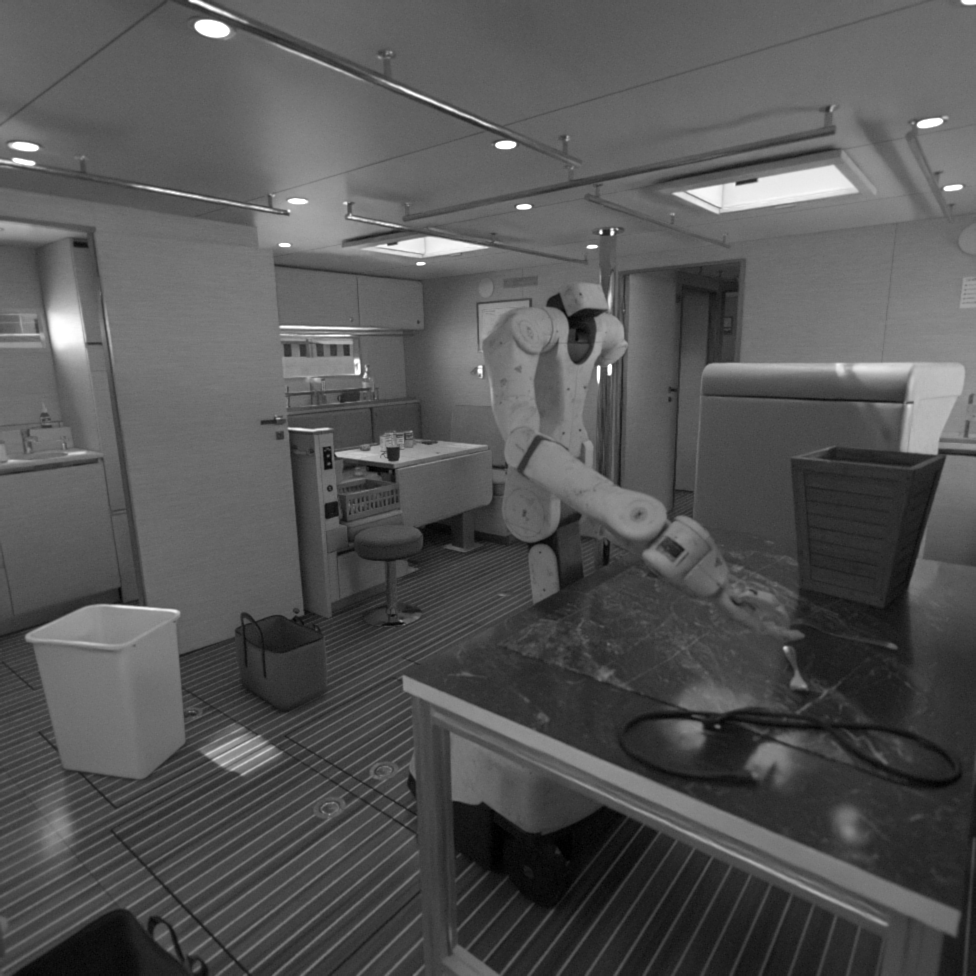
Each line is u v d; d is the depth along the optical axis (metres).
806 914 1.576
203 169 2.171
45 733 2.410
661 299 4.771
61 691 2.101
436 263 4.496
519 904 1.621
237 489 3.101
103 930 1.311
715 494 2.844
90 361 3.415
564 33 1.295
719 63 1.444
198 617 3.053
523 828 1.546
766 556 1.737
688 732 0.948
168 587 2.937
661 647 1.215
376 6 1.182
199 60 1.381
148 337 2.736
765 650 1.195
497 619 3.365
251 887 1.689
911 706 1.000
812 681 1.081
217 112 1.673
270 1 1.158
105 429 3.511
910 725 0.950
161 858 1.793
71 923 1.591
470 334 5.226
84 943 1.282
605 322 1.603
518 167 2.220
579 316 1.507
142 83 1.490
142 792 2.069
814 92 1.619
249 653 2.593
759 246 3.765
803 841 0.734
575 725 0.971
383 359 5.568
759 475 2.680
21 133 1.798
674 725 0.966
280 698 2.496
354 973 1.448
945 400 2.580
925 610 1.362
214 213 2.827
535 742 0.962
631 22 1.257
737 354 3.944
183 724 2.310
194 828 1.906
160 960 1.250
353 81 1.501
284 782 2.105
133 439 2.750
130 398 2.720
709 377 2.792
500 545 4.667
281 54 1.361
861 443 2.369
